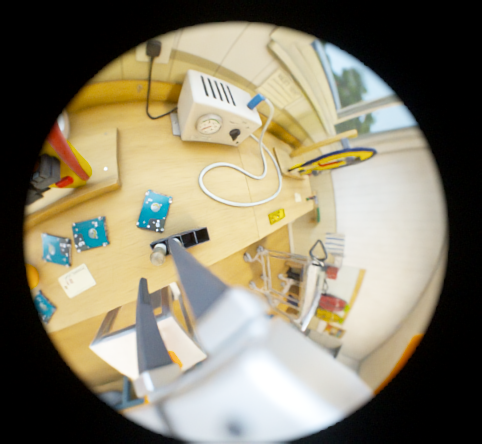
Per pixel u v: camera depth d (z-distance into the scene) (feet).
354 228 4.015
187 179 0.891
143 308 0.197
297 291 7.774
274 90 0.702
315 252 6.390
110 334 0.567
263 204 1.518
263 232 1.540
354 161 1.042
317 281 6.132
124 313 2.155
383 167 1.971
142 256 0.703
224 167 1.111
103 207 0.490
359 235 3.854
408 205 1.467
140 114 0.495
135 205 0.652
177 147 0.788
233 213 1.217
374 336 2.750
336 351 5.313
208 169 0.980
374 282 3.306
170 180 0.801
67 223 0.293
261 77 0.530
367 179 2.792
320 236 5.831
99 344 0.386
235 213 1.234
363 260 3.836
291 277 7.733
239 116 0.638
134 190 0.632
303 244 7.010
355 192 3.487
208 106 0.476
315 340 7.552
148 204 0.700
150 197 0.703
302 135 1.820
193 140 0.825
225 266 4.552
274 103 0.934
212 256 1.089
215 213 1.087
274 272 6.848
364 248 3.720
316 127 1.446
